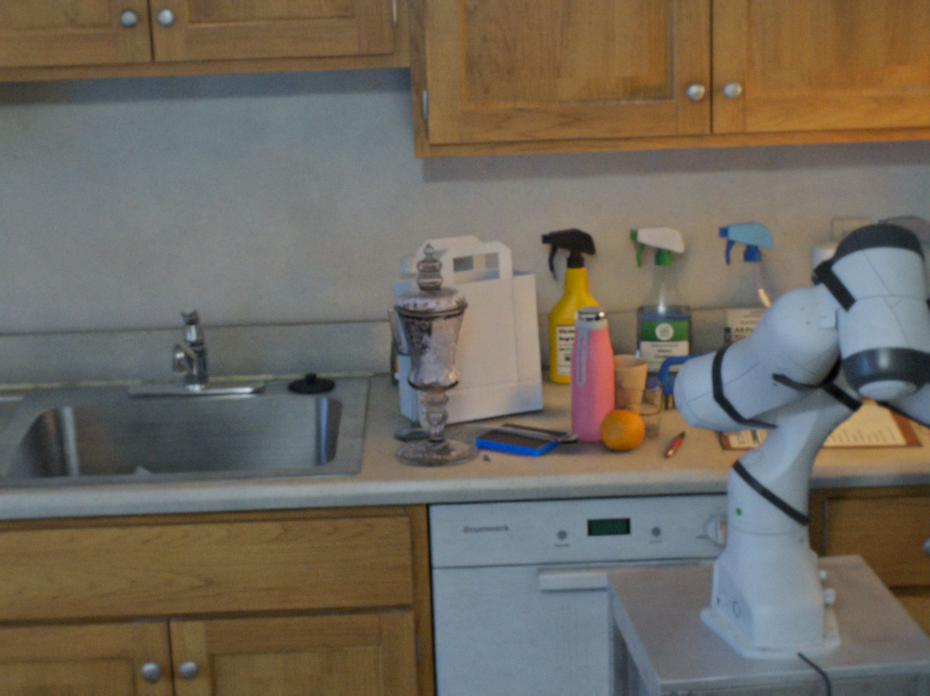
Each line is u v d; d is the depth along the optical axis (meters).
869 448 3.082
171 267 3.560
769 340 2.370
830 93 3.170
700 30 3.137
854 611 2.704
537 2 3.121
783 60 3.153
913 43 3.149
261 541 3.038
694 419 2.585
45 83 3.465
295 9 3.123
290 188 3.524
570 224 3.551
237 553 3.043
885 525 3.047
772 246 3.457
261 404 3.471
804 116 3.178
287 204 3.532
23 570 3.044
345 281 3.573
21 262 3.553
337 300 3.582
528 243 3.559
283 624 3.076
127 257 3.553
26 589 3.053
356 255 3.560
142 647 3.082
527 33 3.134
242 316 3.587
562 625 3.103
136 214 3.532
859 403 2.589
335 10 3.125
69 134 3.491
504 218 3.546
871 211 3.554
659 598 2.773
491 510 3.042
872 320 2.267
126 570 3.047
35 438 3.388
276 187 3.523
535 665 3.121
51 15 3.118
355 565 3.052
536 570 3.077
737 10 3.129
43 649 3.080
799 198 3.545
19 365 3.585
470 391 3.274
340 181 3.522
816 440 2.593
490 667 3.121
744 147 3.518
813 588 2.599
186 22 3.120
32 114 3.480
